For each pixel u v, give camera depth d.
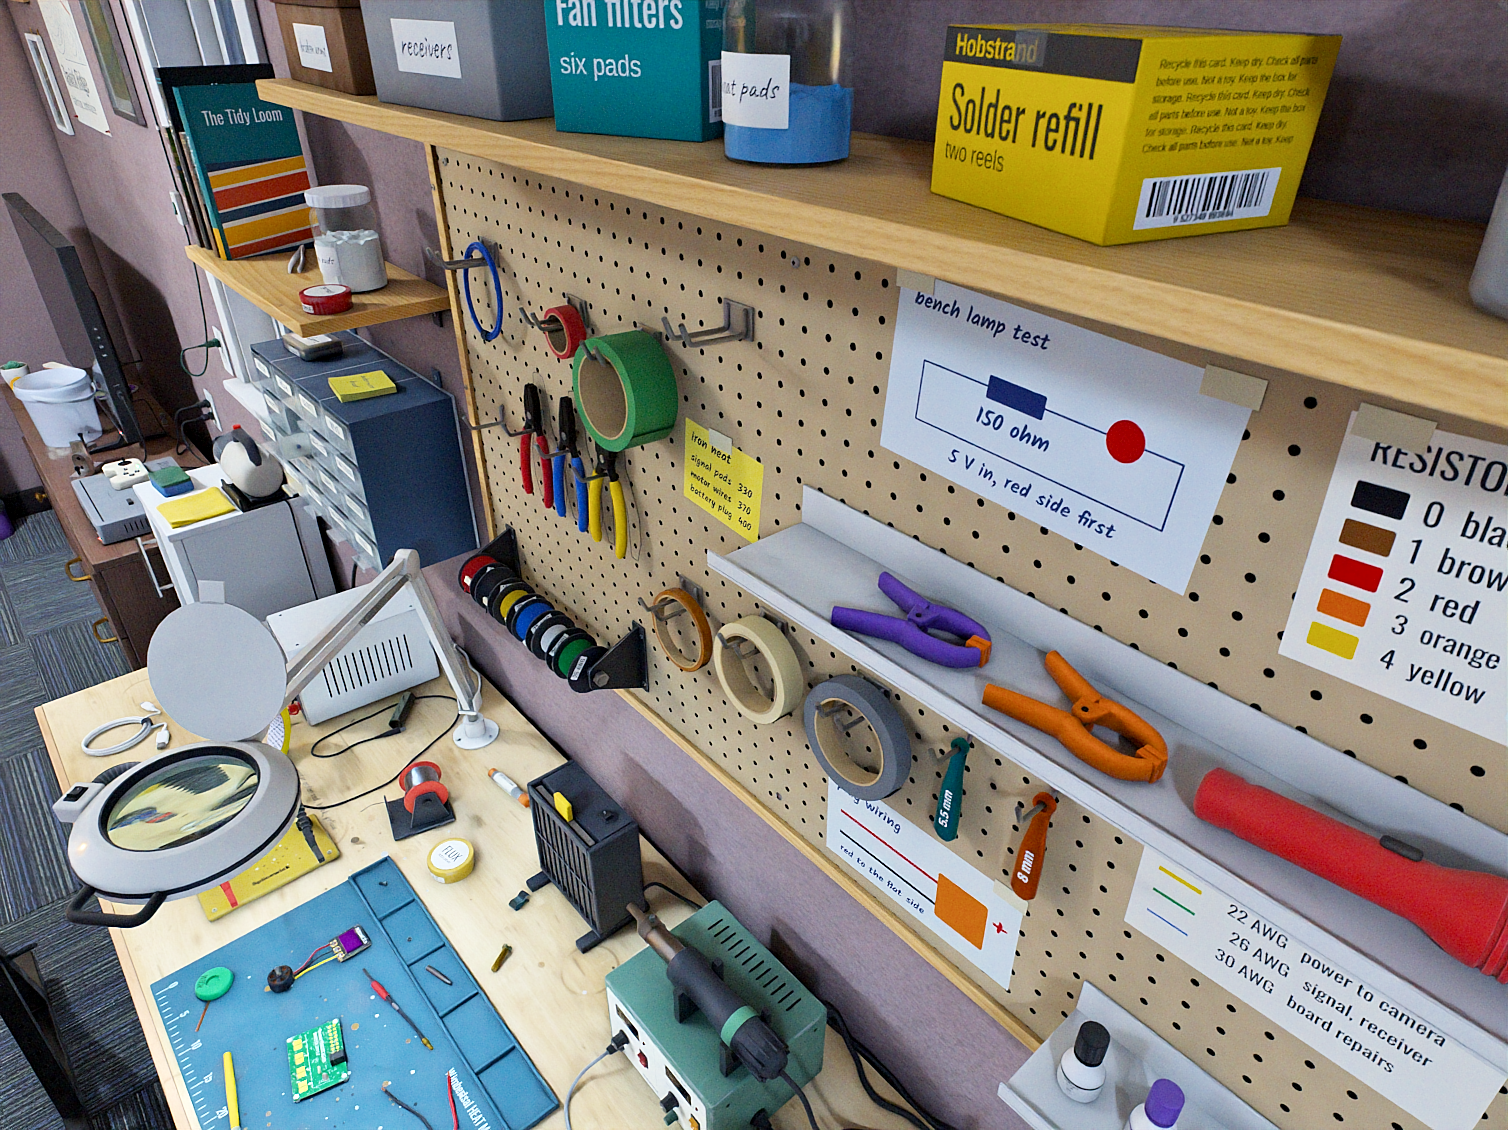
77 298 2.546
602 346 0.837
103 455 2.836
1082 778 0.538
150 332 3.171
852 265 0.653
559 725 1.486
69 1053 1.837
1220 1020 0.638
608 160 0.531
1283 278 0.324
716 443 0.850
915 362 0.640
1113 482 0.557
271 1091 1.028
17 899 2.143
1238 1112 0.651
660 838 1.334
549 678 1.448
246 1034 1.083
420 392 1.350
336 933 1.198
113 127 2.474
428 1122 1.001
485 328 1.134
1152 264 0.339
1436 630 0.452
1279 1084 0.619
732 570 0.712
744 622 0.873
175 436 2.957
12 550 3.444
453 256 1.131
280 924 1.209
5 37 3.088
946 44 0.418
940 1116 1.012
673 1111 0.987
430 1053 1.065
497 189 0.994
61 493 2.626
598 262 0.895
